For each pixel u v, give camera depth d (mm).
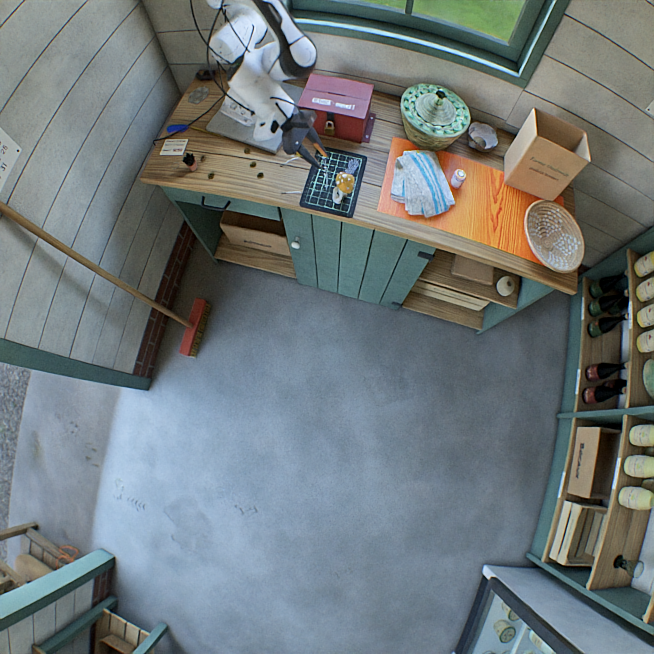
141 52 1053
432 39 938
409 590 1611
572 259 989
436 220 1072
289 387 1862
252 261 1911
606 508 1346
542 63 824
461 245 1054
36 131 745
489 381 1843
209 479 1764
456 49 928
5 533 1371
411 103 1030
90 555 1527
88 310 1240
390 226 1070
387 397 1841
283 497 1741
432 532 1680
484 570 1570
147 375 1836
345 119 1046
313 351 1900
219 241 1943
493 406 1813
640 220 1214
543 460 1735
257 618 1589
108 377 1456
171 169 1139
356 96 1039
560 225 1033
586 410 1597
